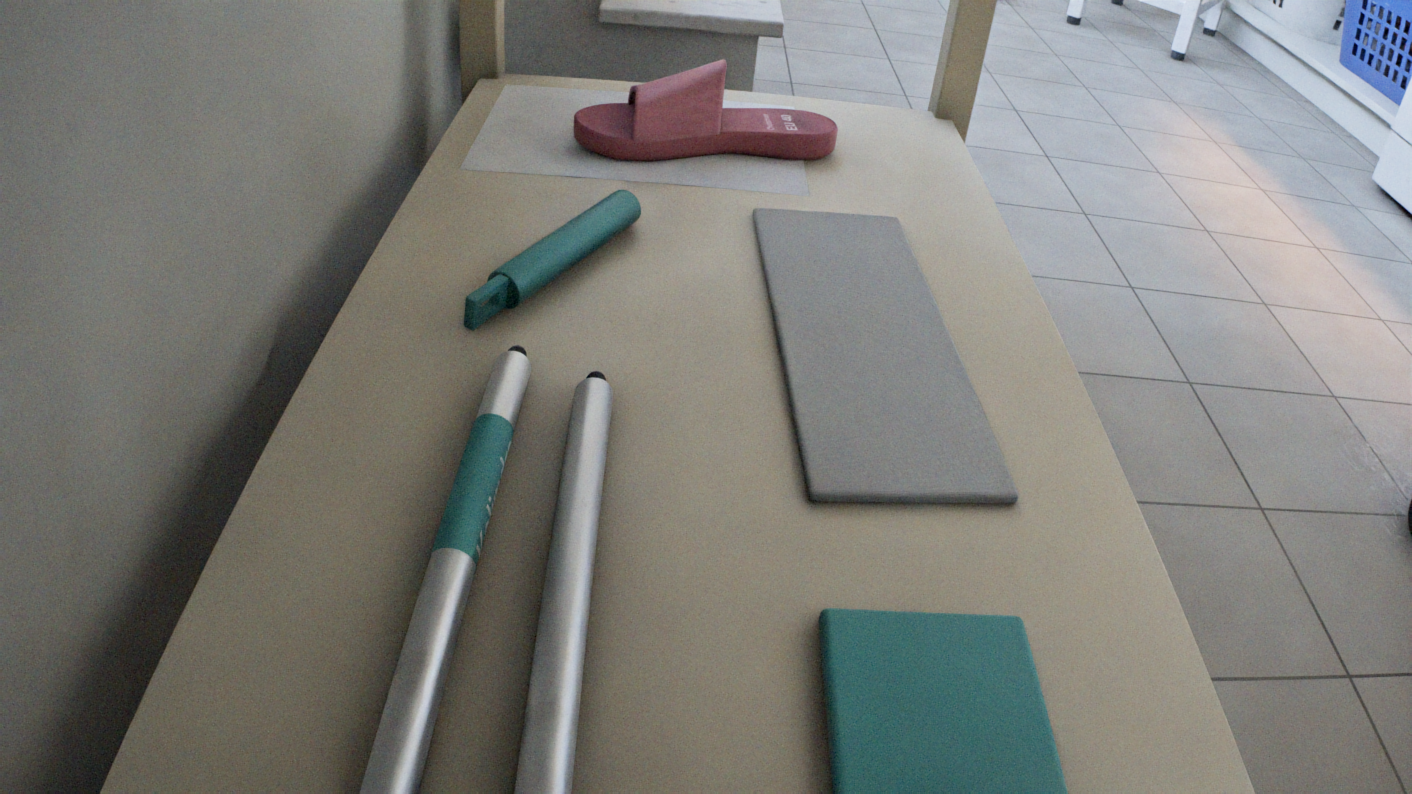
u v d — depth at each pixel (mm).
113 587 472
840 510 522
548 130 881
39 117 374
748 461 546
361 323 615
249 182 611
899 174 877
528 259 642
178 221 519
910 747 392
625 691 418
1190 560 800
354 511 485
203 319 564
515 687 413
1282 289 1231
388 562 461
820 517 516
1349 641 736
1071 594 487
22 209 371
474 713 400
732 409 581
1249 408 994
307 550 460
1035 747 396
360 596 442
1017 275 749
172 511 539
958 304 704
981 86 1733
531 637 436
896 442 559
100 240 439
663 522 502
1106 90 1824
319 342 779
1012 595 483
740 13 1074
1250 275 1251
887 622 446
